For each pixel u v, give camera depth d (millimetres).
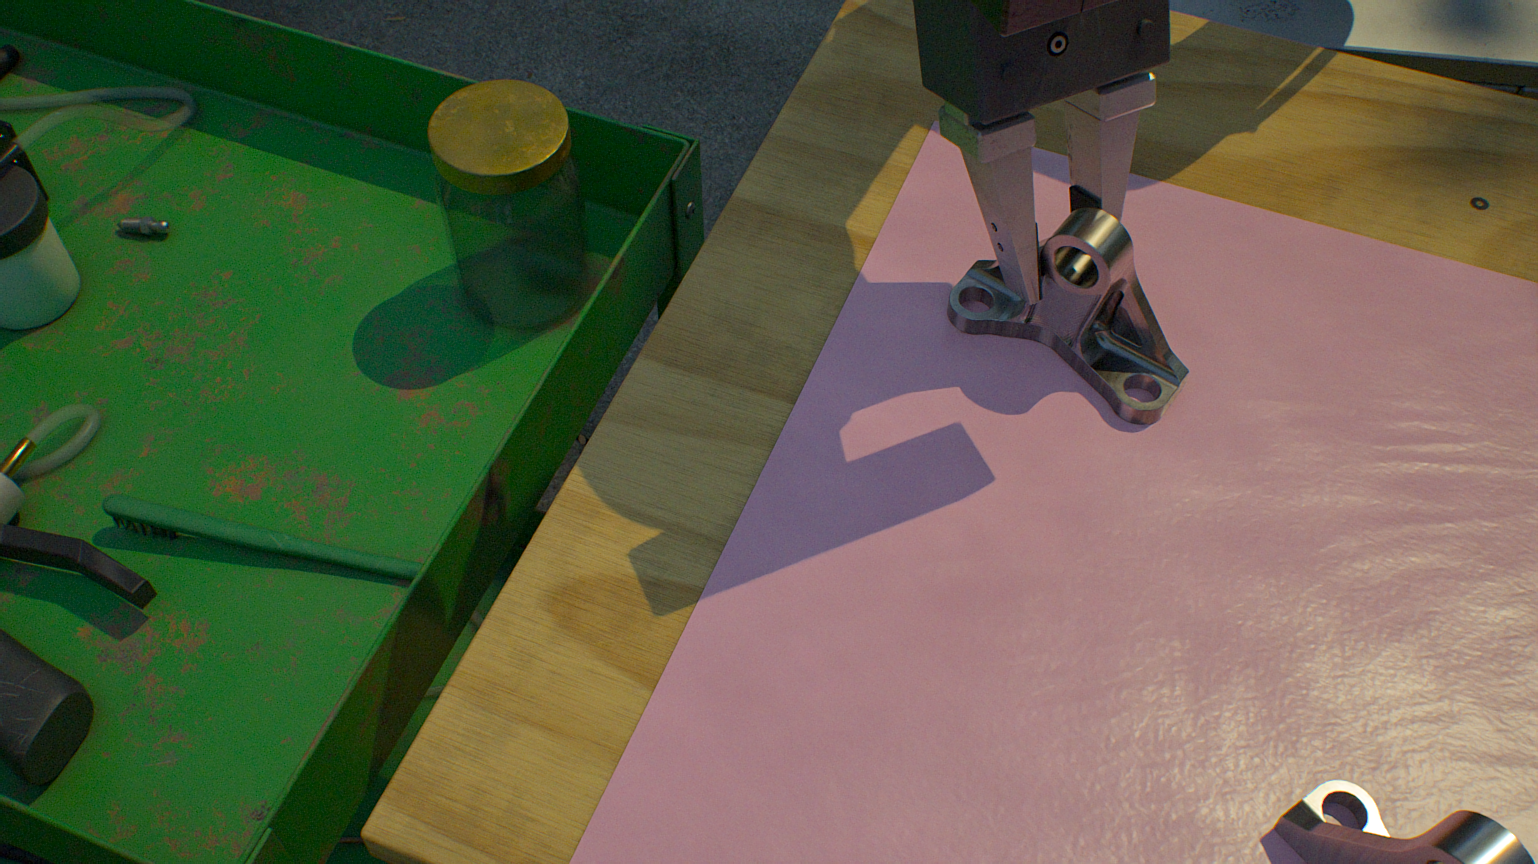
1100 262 546
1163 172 660
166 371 841
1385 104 686
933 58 528
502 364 844
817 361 596
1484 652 520
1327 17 818
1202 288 619
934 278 622
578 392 797
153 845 679
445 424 819
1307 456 569
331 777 654
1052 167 661
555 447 789
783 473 565
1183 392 587
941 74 526
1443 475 564
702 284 622
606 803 488
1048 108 685
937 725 504
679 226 860
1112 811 486
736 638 523
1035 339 601
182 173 933
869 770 495
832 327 608
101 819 687
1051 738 501
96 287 878
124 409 825
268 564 767
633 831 482
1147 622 527
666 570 541
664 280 874
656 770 495
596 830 483
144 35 963
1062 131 676
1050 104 686
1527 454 569
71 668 732
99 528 780
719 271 626
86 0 958
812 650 521
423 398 829
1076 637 524
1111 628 526
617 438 575
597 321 791
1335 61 703
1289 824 473
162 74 986
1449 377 591
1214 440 573
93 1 956
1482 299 615
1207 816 485
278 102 962
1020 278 565
